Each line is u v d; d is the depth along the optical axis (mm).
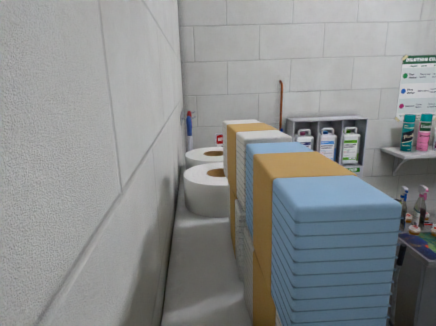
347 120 2043
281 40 1894
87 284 174
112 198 231
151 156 441
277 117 2015
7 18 109
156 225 465
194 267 590
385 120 2068
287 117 2019
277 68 1935
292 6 1849
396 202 226
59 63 150
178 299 507
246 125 616
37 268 121
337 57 1942
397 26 1917
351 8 1873
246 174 450
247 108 1986
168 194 676
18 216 110
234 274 566
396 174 2174
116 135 251
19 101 114
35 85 126
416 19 1914
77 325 158
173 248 658
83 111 179
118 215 247
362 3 1870
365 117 1924
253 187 387
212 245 664
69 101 160
